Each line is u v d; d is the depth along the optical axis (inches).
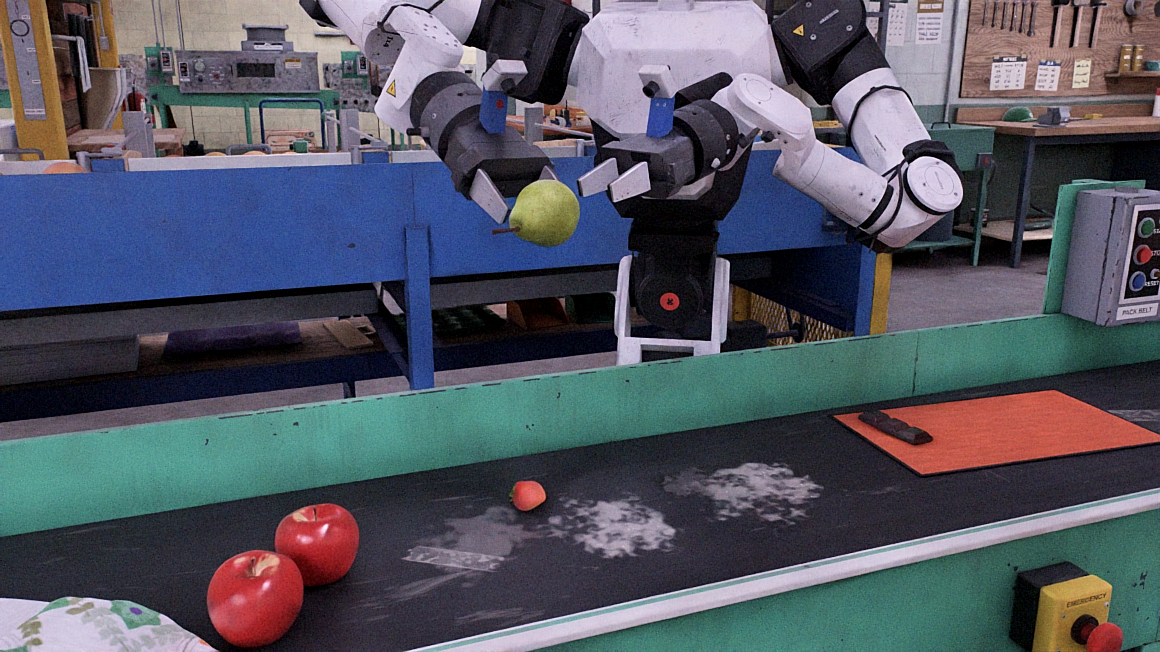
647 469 46.25
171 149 201.02
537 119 113.67
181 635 31.43
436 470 46.07
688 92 45.41
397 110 43.00
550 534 39.87
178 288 69.77
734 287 118.75
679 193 53.06
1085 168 275.22
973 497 43.47
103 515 41.53
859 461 47.29
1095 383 58.99
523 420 47.94
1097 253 57.33
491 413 47.18
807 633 35.30
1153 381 59.42
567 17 52.32
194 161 80.78
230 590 31.14
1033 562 38.97
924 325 187.57
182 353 112.50
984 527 37.81
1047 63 259.27
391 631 33.11
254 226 70.64
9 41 178.48
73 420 137.00
